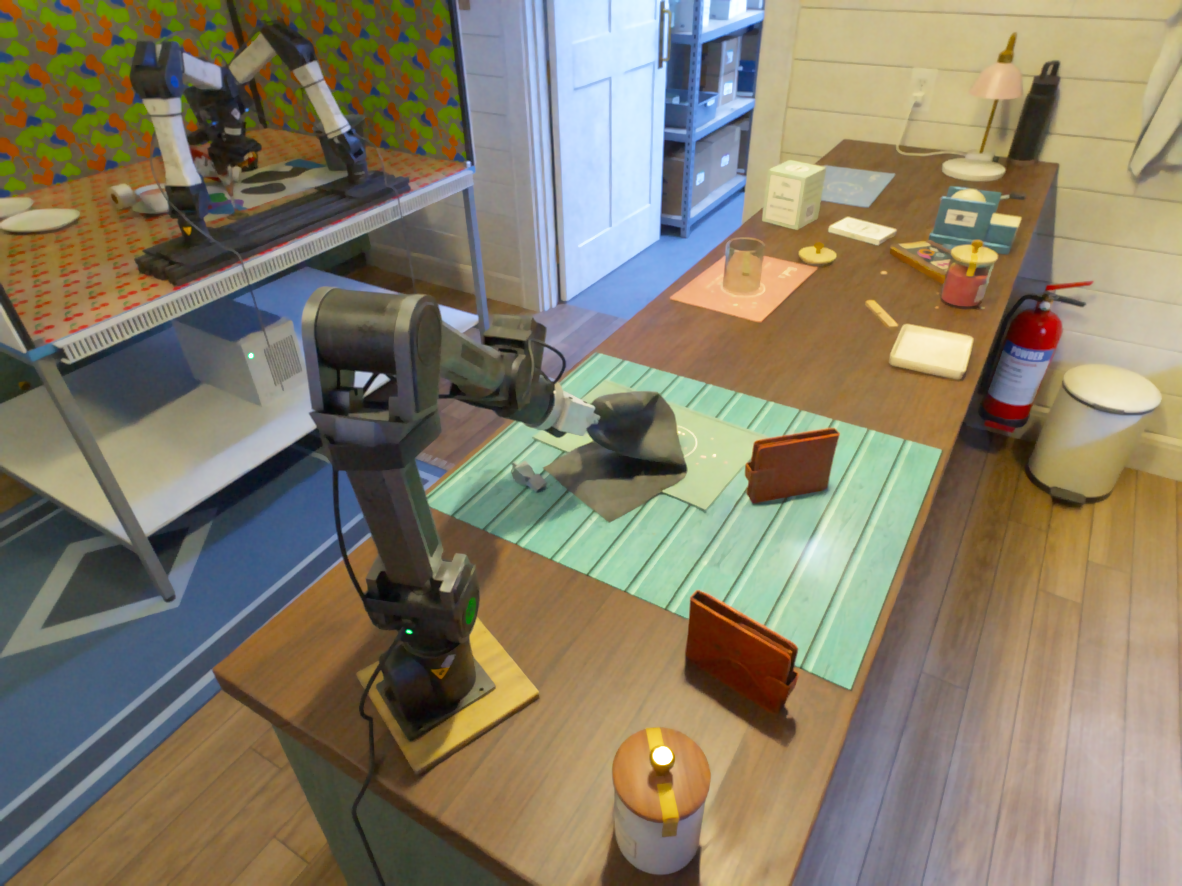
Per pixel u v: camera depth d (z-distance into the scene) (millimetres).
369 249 3937
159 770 1713
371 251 3937
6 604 2125
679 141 3925
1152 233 2139
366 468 546
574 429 928
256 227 2062
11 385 2684
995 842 1544
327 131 2222
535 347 876
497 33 2884
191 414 2475
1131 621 1989
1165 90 1925
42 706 1854
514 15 2792
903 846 1541
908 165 2184
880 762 1687
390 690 735
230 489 2510
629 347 1366
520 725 753
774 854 649
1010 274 1574
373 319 516
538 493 1038
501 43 2876
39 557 2273
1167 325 2238
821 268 1623
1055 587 2088
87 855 1567
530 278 3433
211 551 2275
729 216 4465
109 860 1558
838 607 863
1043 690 1827
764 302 1492
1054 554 2188
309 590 906
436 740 732
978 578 2120
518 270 3466
